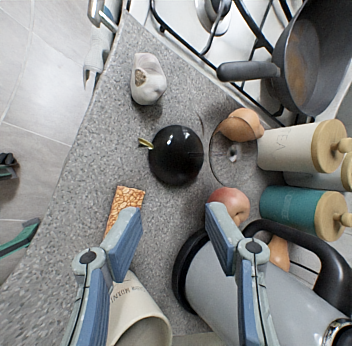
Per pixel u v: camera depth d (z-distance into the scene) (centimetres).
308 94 52.7
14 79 92.1
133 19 29.0
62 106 100.2
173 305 36.4
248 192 44.9
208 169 38.3
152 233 33.1
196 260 33.2
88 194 27.5
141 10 32.3
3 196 92.2
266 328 6.5
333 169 35.9
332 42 51.2
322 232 35.6
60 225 26.0
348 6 48.3
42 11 97.1
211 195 36.4
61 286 26.7
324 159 34.0
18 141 92.9
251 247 8.9
